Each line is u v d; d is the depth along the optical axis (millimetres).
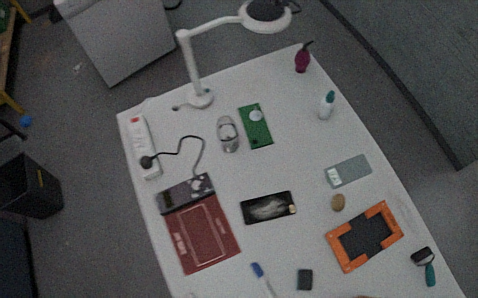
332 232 706
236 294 664
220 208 761
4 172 1359
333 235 702
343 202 714
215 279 682
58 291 1364
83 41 1502
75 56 2212
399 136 1746
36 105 1995
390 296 633
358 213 742
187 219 750
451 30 1268
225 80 958
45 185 1448
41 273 1409
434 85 1565
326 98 790
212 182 800
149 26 1760
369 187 773
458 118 1463
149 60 1995
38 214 1475
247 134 850
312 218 744
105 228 1547
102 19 1482
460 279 1308
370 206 749
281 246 715
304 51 874
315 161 816
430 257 668
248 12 705
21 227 1421
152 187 798
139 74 2056
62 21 2488
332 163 811
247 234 732
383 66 1979
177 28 2266
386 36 1809
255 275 684
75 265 1441
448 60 1376
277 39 2156
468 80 1292
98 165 1732
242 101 917
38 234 1522
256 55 2084
